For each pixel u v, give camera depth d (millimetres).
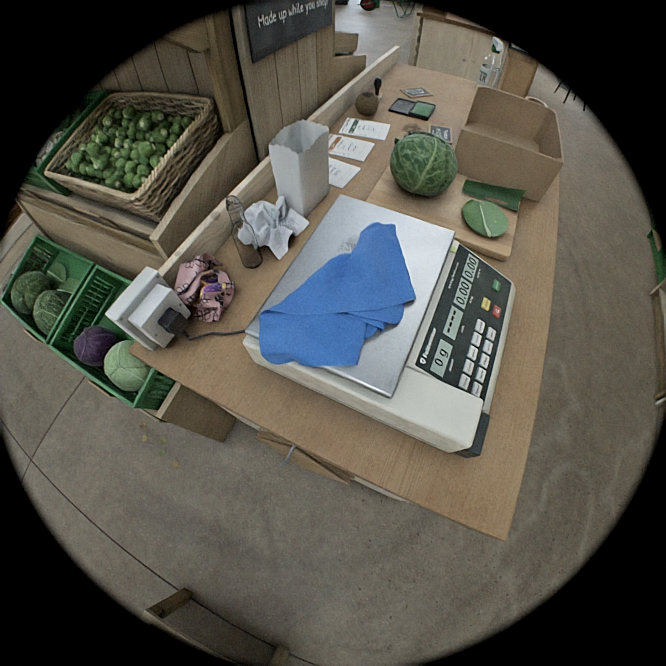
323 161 659
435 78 1125
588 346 1497
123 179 571
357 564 1082
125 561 1059
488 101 865
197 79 597
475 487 450
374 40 3665
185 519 1150
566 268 1743
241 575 1060
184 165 596
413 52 2637
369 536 1128
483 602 996
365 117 947
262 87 613
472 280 531
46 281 957
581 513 1126
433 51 1892
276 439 681
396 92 1044
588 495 1159
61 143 622
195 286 556
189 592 1011
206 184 631
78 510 1140
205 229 607
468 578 1044
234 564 1078
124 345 794
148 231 611
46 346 1511
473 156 735
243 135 666
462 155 746
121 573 1033
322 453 477
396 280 471
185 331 579
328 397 519
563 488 1182
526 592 996
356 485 1217
